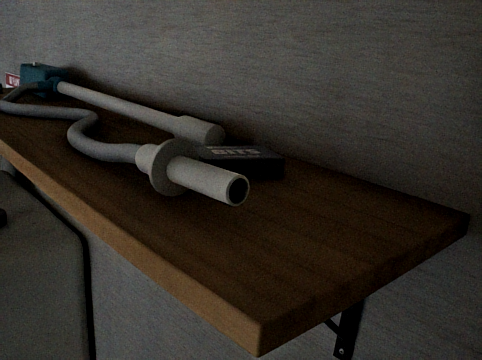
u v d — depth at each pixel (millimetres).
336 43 459
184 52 650
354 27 440
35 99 819
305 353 551
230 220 329
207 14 601
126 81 783
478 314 381
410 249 302
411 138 412
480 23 348
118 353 981
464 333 393
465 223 371
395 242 310
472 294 384
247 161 419
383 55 421
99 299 1011
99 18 833
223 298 229
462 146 377
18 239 924
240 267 262
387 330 457
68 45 955
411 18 394
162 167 354
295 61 502
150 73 723
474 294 383
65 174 402
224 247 286
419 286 424
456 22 363
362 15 431
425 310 422
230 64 582
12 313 898
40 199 1229
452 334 402
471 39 356
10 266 874
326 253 287
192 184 334
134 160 397
